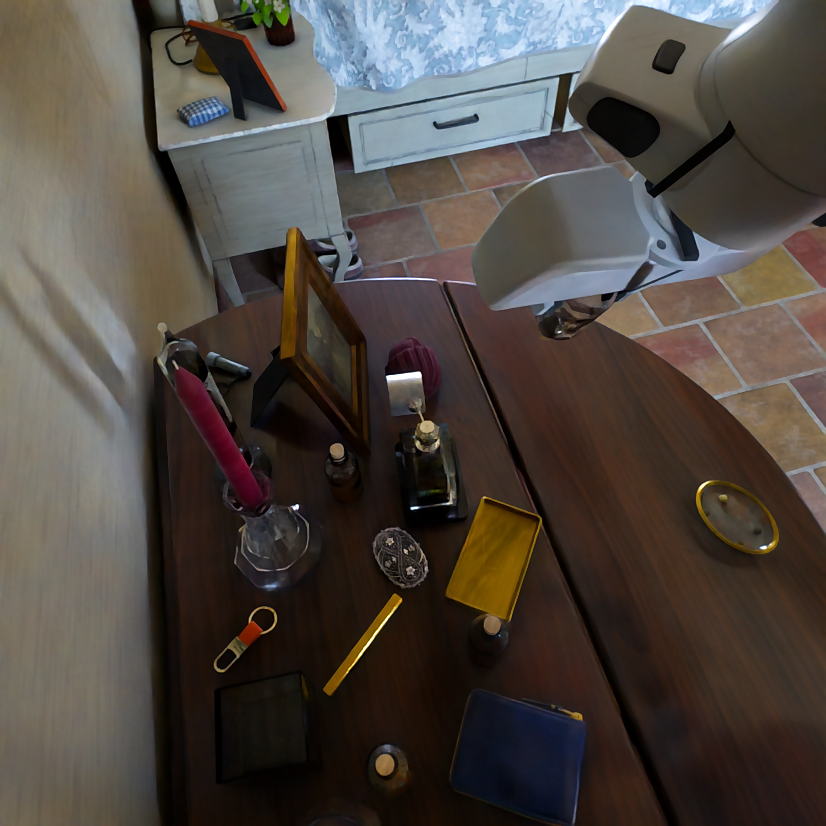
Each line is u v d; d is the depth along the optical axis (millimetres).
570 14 1821
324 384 677
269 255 2036
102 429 693
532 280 317
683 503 723
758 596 660
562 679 621
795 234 2003
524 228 316
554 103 2201
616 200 320
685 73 270
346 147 2357
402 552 691
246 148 1358
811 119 229
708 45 278
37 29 807
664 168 278
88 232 811
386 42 1764
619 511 720
